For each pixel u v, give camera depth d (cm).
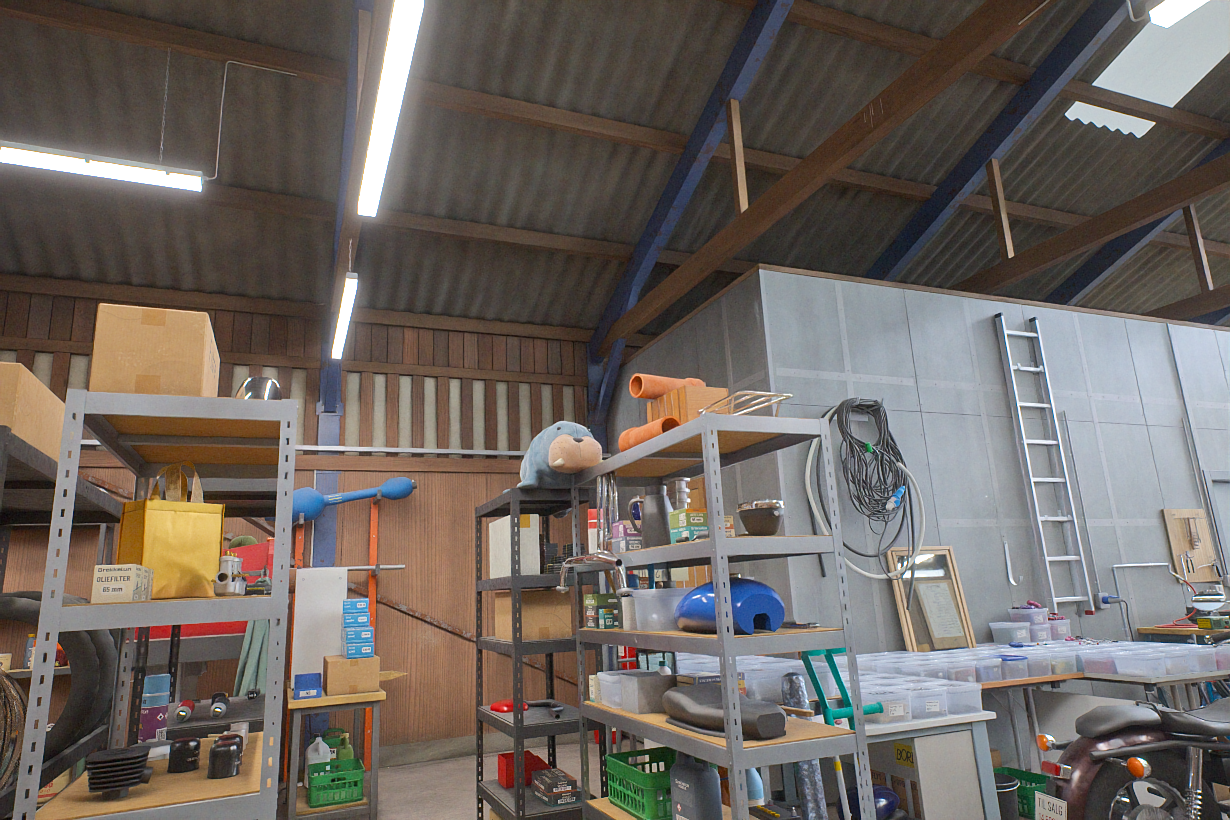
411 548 687.2
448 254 682.7
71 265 624.7
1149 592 616.8
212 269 651.9
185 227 613.4
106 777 162.0
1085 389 644.1
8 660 544.1
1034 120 683.1
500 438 747.5
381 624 663.3
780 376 526.2
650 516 277.3
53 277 628.3
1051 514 595.4
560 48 548.1
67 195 570.0
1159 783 303.9
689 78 586.2
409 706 657.1
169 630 452.1
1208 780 311.3
